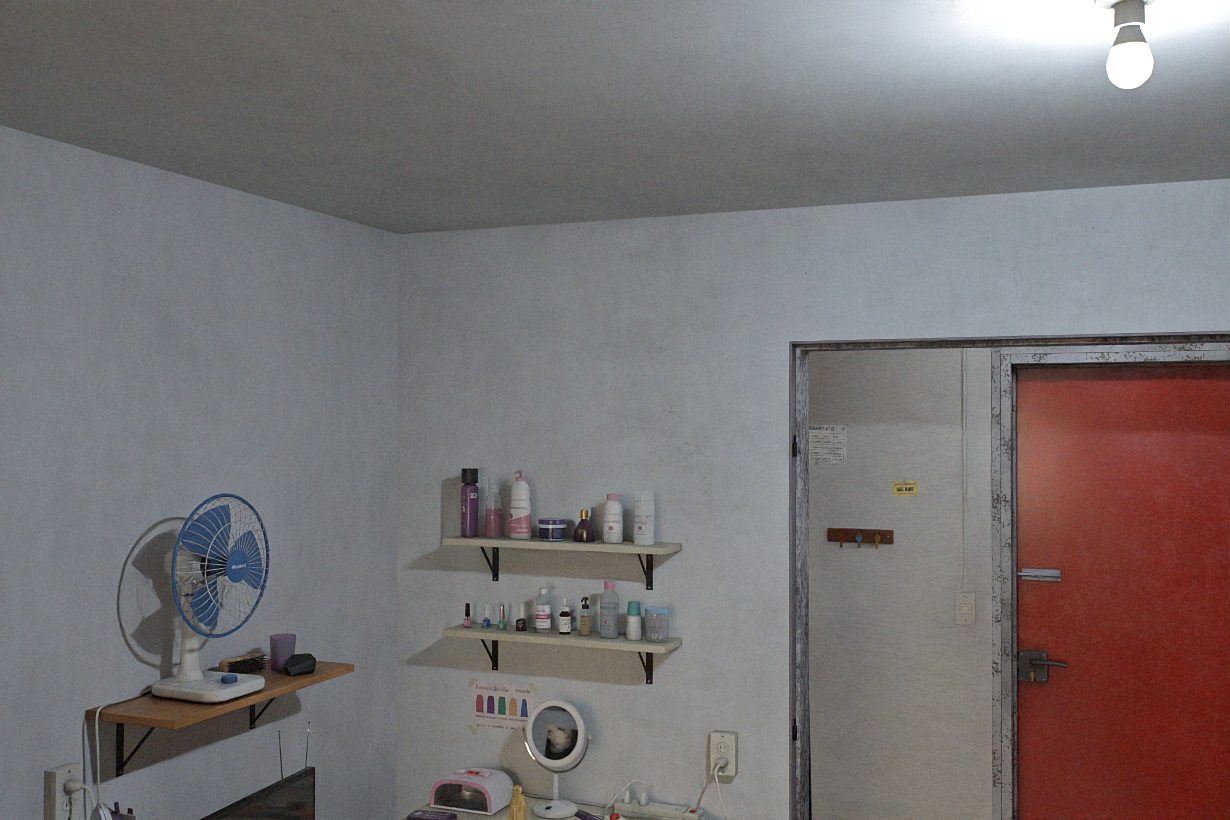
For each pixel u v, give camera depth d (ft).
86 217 8.694
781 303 11.003
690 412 11.317
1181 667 13.494
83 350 8.664
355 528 11.806
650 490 11.455
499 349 12.090
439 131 8.157
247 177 9.694
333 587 11.465
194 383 9.721
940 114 7.677
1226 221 9.637
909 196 10.420
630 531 11.525
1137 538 13.687
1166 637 13.557
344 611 11.630
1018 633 14.154
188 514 9.652
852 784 14.499
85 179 8.687
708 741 11.197
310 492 11.138
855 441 14.554
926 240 10.523
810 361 14.778
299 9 5.767
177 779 9.526
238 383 10.216
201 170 9.432
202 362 9.809
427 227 12.126
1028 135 8.224
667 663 11.362
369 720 12.018
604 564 11.621
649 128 8.059
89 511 8.709
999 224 10.294
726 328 11.197
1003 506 13.885
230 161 9.106
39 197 8.310
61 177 8.487
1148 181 9.755
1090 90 7.119
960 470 14.085
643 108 7.551
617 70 6.744
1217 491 13.387
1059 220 10.112
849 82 6.967
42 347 8.329
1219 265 9.651
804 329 10.919
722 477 11.188
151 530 9.276
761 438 11.053
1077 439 13.945
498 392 12.087
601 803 11.592
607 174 9.541
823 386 14.712
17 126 8.052
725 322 11.202
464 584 12.197
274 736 10.641
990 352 13.980
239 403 10.227
